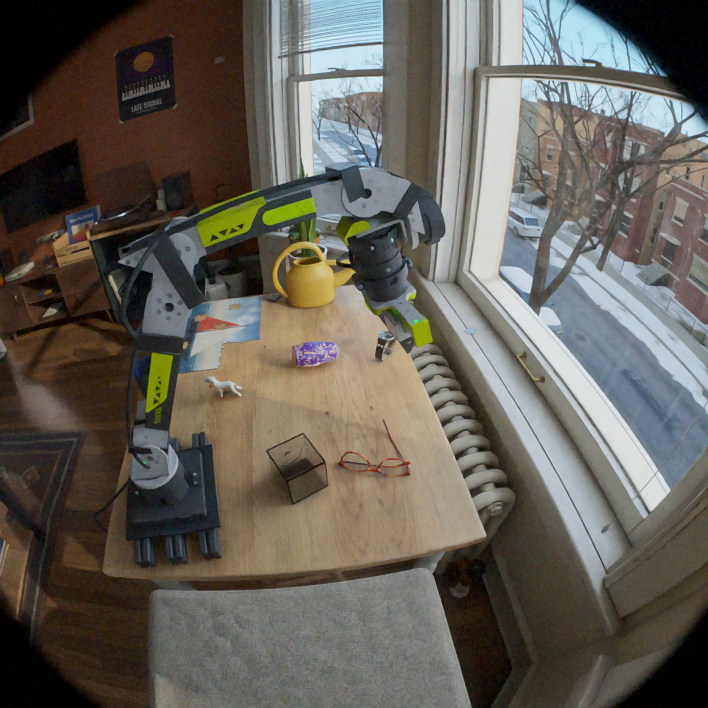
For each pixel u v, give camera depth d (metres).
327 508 0.639
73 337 2.394
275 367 0.937
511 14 0.776
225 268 2.695
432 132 1.158
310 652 0.240
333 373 0.919
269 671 0.224
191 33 1.605
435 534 0.595
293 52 1.388
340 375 0.913
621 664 0.372
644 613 0.429
